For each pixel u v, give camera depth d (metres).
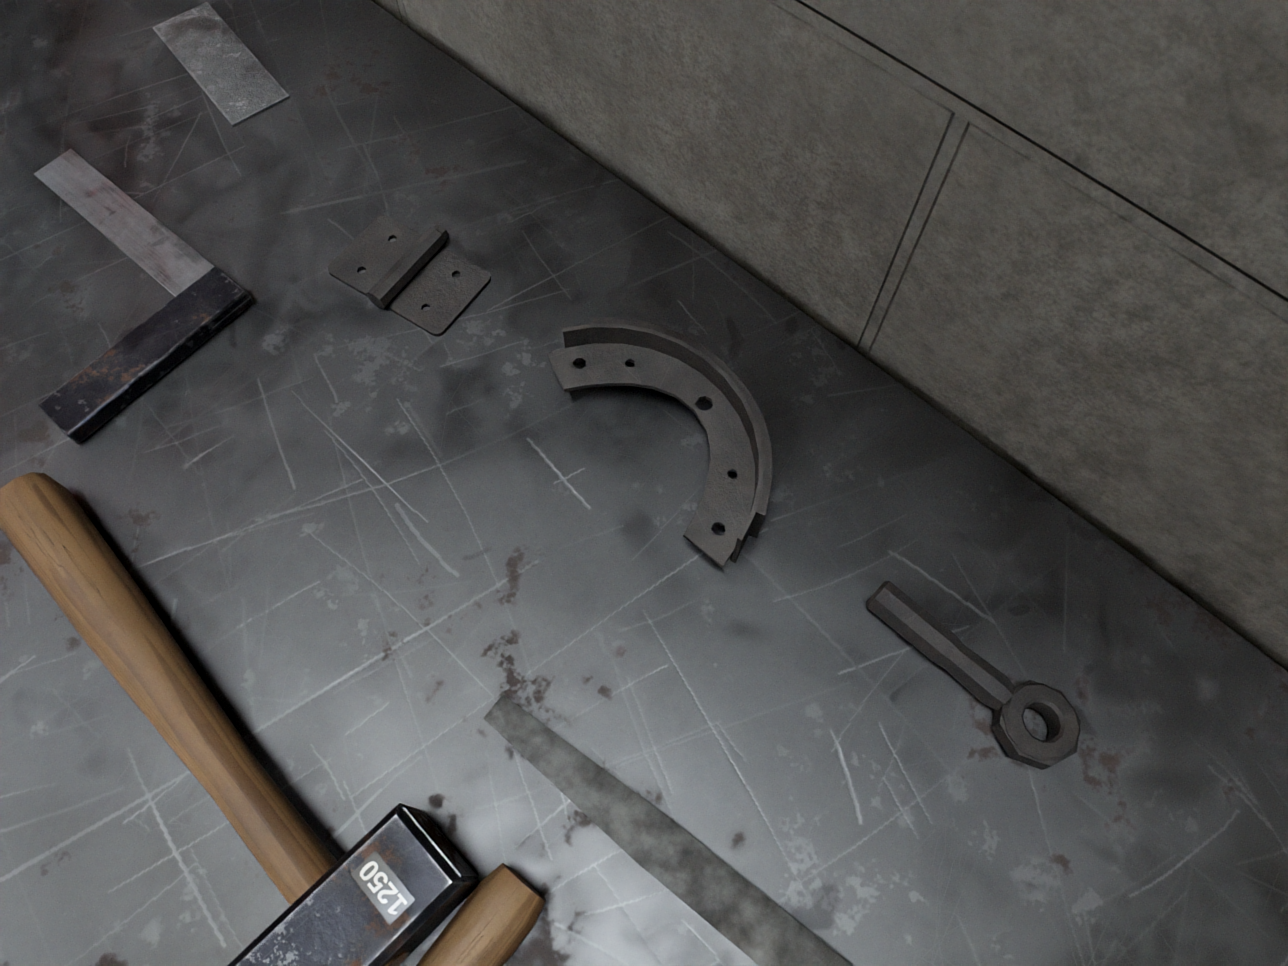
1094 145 0.334
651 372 0.490
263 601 0.451
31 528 0.431
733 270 0.544
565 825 0.408
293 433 0.493
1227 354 0.355
